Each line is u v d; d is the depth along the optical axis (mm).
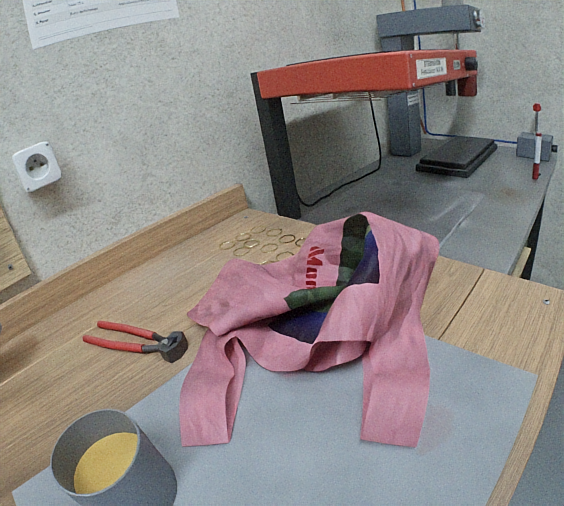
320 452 280
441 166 991
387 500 230
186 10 607
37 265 540
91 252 610
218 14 659
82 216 583
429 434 273
